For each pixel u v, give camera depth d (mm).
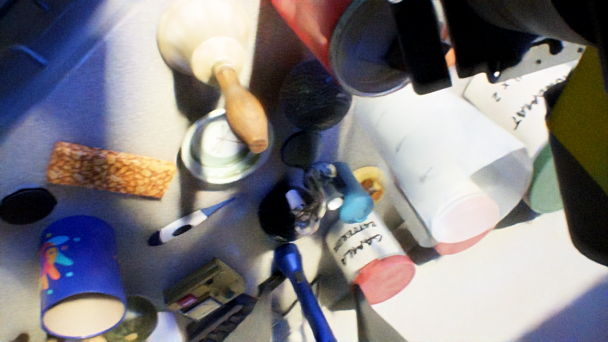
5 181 426
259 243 637
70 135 422
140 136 452
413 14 233
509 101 526
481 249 671
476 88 565
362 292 251
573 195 143
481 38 211
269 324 253
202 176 488
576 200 143
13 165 419
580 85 125
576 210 145
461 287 662
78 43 453
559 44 210
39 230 480
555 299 589
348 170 572
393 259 602
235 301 669
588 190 136
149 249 563
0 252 479
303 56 462
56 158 416
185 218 541
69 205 474
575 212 146
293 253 647
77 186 462
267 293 258
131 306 562
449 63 478
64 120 410
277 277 686
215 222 576
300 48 455
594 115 121
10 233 468
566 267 600
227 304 678
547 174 501
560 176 148
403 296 701
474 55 214
